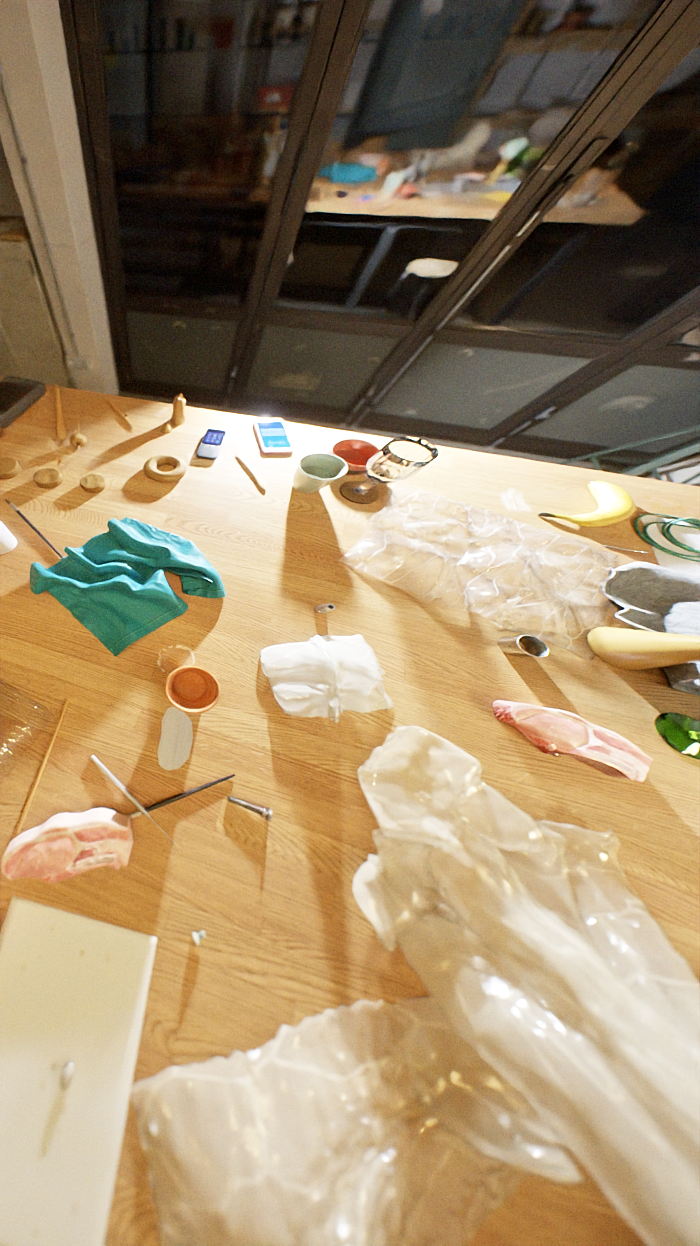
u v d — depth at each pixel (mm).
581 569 532
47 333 1610
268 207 1058
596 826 366
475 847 327
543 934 278
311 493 636
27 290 1432
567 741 390
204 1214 238
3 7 768
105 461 701
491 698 437
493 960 301
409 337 1290
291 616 506
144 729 431
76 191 1100
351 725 425
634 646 429
